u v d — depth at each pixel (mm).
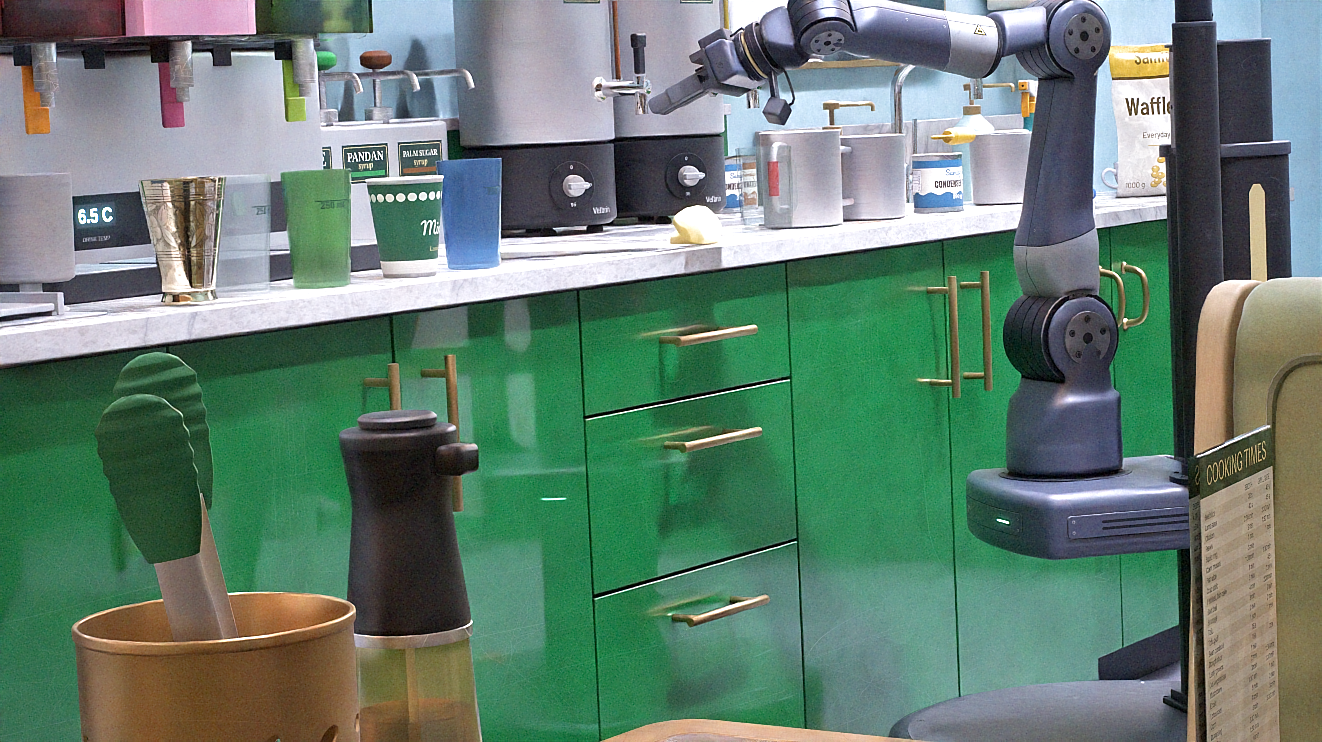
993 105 5552
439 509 1156
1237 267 3548
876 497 3911
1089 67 3525
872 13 3406
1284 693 1951
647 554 3470
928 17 3443
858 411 3869
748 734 1419
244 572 2894
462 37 3998
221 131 3361
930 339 4026
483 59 3968
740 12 4392
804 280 3752
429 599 1150
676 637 3524
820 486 3793
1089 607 4445
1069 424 3526
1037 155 3569
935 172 4152
